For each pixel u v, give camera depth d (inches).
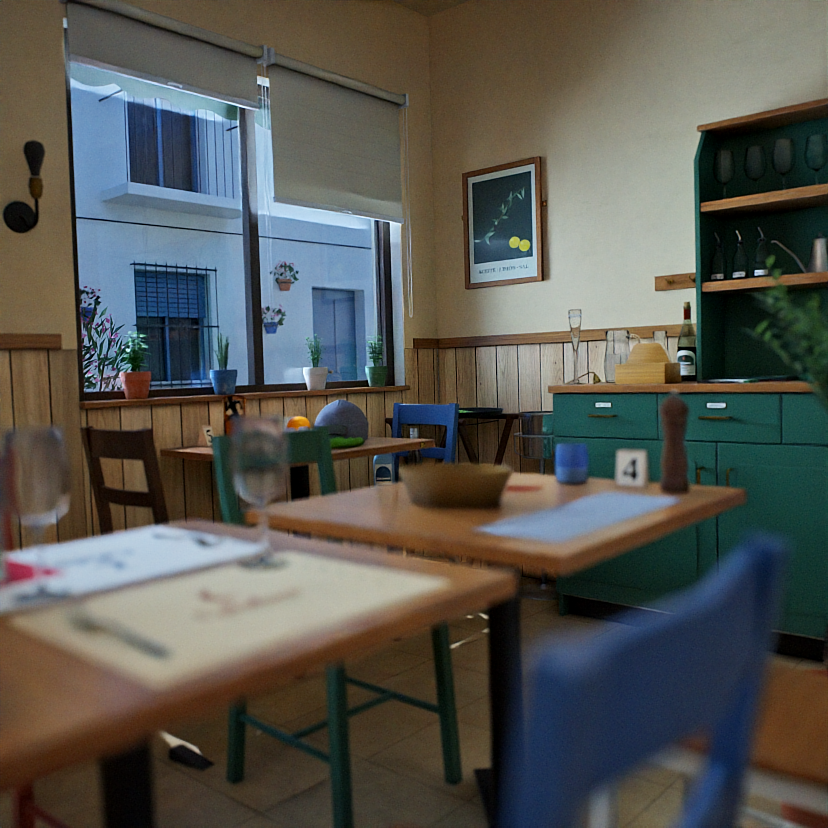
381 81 151.54
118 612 35.43
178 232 371.45
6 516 61.65
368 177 148.30
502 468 62.42
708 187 120.34
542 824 16.23
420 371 160.90
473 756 83.15
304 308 428.46
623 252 137.10
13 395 102.50
